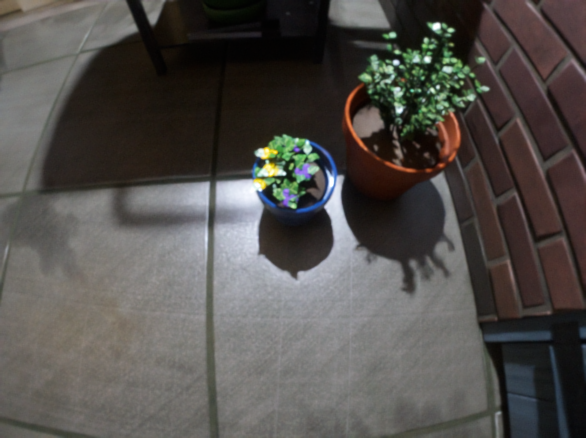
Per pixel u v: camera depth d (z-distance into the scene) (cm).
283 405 53.0
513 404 47.4
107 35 94.7
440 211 70.2
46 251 62.5
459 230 68.5
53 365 52.4
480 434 50.1
